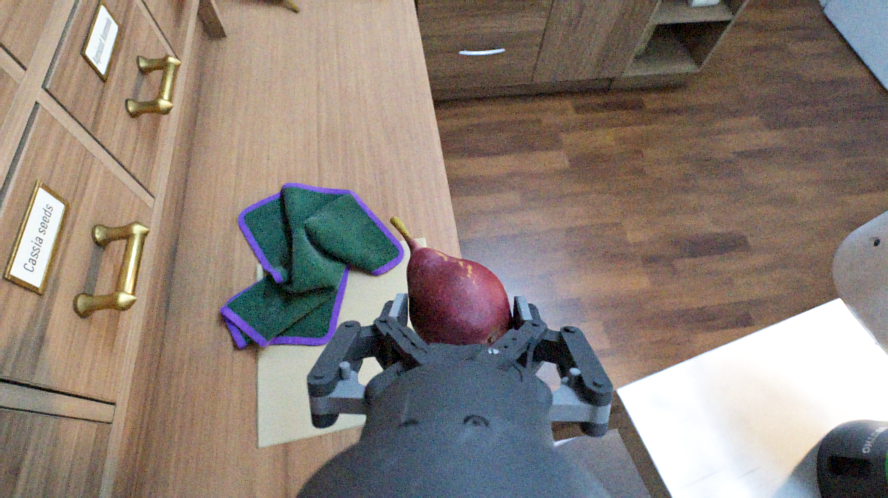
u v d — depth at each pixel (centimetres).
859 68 218.7
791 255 164.7
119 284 33.8
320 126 65.0
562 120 191.3
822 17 237.5
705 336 147.8
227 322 49.9
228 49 71.7
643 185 176.7
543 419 15.1
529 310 25.6
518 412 13.9
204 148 61.9
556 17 159.8
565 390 19.3
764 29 229.7
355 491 9.4
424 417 12.9
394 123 66.0
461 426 10.6
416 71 71.6
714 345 146.4
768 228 170.0
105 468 34.0
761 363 49.8
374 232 56.6
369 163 62.2
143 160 44.0
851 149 192.2
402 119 66.5
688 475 44.0
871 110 204.7
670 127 192.7
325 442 45.0
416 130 65.6
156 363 47.1
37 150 30.9
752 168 184.0
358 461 10.3
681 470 44.1
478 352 21.1
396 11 78.6
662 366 142.1
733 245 165.5
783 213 173.8
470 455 9.7
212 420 45.4
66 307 31.9
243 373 47.8
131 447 41.5
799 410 47.6
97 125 37.6
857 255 35.3
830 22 235.7
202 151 61.7
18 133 29.7
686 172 181.1
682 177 179.8
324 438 45.2
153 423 45.0
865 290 34.5
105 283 36.3
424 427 10.7
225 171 60.3
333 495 9.7
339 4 78.7
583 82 196.9
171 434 44.6
